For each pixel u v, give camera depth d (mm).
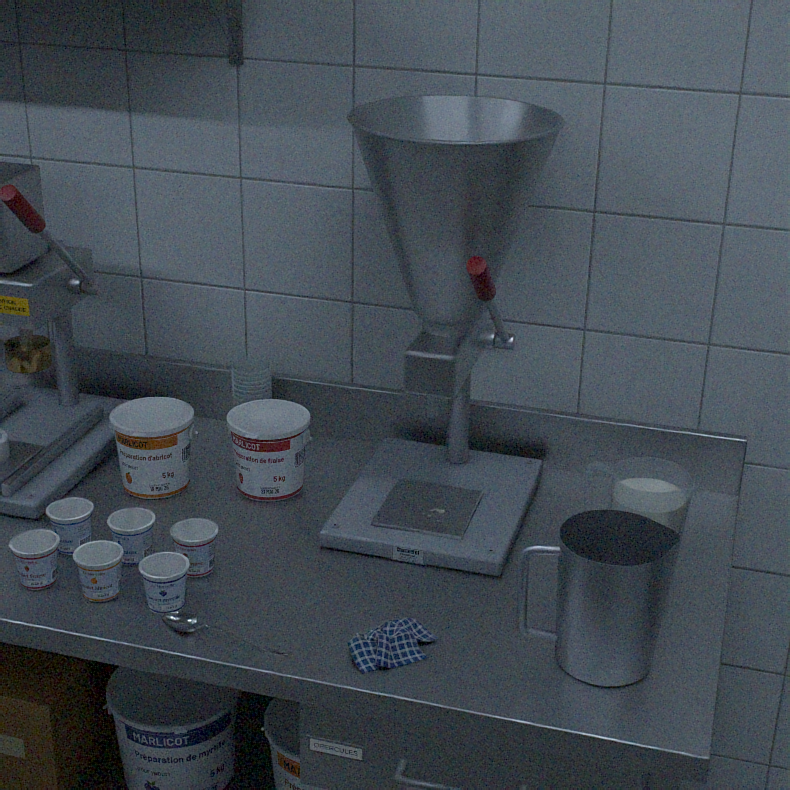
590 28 1949
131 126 2230
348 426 2297
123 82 2201
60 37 2202
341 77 2089
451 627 1781
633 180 2021
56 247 2040
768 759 2370
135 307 2372
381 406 2262
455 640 1753
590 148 2020
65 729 2167
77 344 2441
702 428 2151
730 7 1882
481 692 1651
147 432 2028
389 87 2073
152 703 2127
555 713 1615
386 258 2192
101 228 2327
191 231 2277
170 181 2250
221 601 1830
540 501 2107
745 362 2086
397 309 2224
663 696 1649
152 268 2329
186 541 1848
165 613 1775
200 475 2170
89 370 2408
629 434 2149
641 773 1601
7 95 2274
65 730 2168
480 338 2021
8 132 2303
